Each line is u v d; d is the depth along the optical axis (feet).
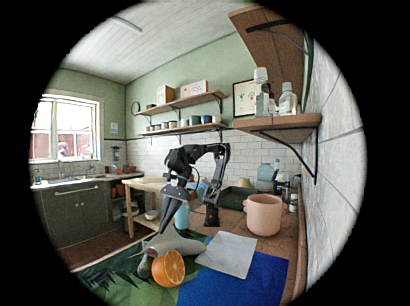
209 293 1.143
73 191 5.622
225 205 3.099
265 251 1.676
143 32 5.003
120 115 9.401
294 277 1.217
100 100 8.213
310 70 1.302
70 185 5.656
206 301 1.062
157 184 5.807
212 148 2.251
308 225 1.531
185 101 5.949
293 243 1.773
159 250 1.160
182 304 1.033
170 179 1.628
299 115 1.077
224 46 5.454
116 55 6.262
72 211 5.761
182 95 5.882
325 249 0.646
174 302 1.051
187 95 5.748
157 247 1.179
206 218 2.420
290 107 1.826
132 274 1.338
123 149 9.676
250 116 5.140
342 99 0.497
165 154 7.694
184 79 6.683
